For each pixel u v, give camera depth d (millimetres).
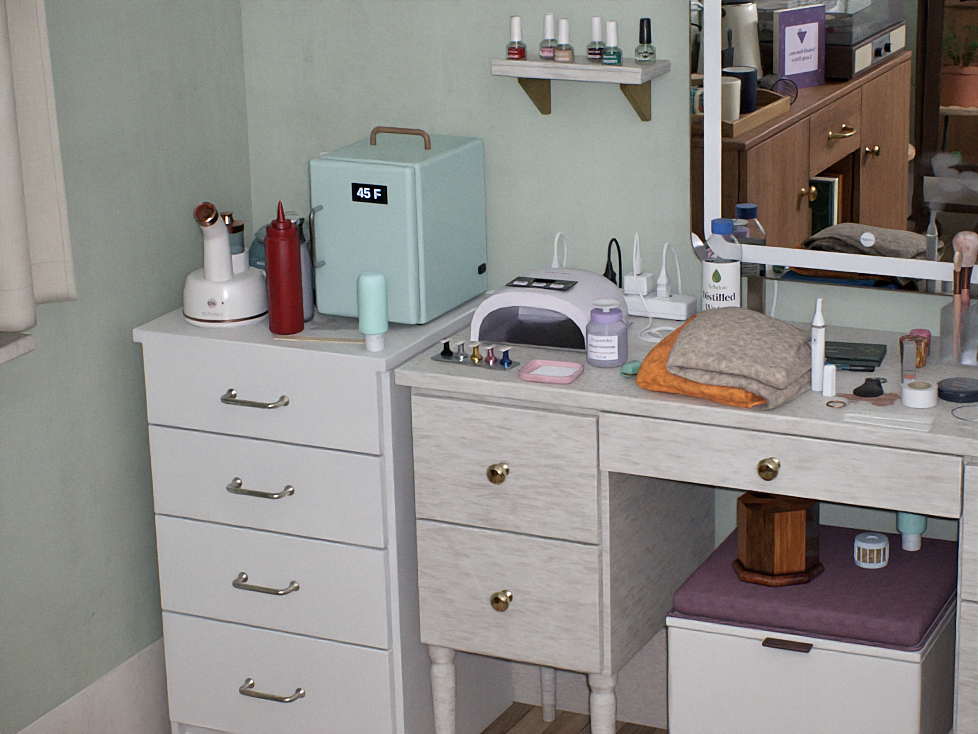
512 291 3651
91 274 3784
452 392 3572
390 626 3780
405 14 3955
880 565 3569
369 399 3665
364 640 3796
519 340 3688
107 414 3864
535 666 4180
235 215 4148
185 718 4005
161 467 3880
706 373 3374
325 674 3849
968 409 3328
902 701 3401
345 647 3816
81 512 3828
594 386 3475
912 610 3416
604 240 3908
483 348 3576
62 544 3791
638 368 3510
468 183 3858
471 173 3864
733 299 3685
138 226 3887
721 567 3591
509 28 3878
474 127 3956
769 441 3341
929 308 3693
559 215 3932
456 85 3950
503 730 4110
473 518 3593
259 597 3865
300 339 3741
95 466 3850
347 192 3745
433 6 3928
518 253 3985
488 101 3932
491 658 4107
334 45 4031
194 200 4027
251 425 3778
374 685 3812
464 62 3931
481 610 3633
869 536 3587
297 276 3753
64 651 3827
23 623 3720
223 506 3846
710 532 3910
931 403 3339
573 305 3616
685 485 3783
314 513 3771
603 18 3800
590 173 3886
